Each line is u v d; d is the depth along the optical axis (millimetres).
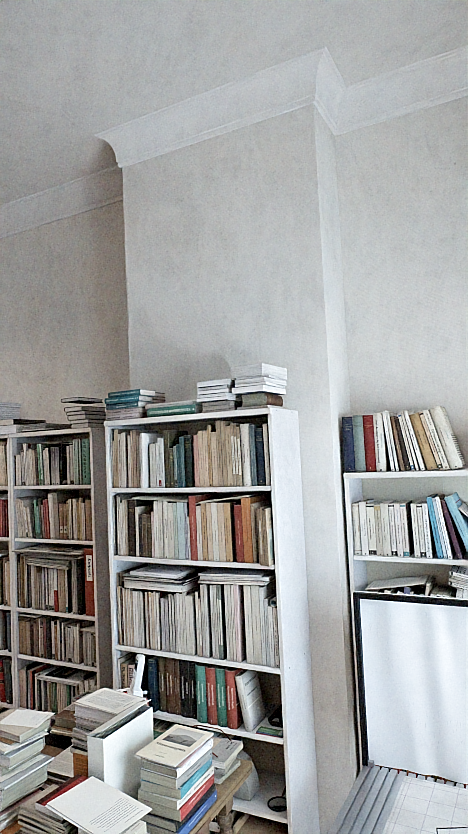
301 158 2457
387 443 2306
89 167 3208
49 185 3396
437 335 2457
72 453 3018
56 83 2477
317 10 2129
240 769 2009
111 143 2902
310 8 2118
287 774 2067
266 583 2149
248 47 2310
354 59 2409
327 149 2581
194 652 2279
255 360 2525
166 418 2356
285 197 2485
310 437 2394
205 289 2658
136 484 2438
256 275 2538
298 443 2375
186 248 2715
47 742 2192
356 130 2656
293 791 2085
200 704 2255
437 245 2470
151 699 2364
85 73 2421
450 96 2453
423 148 2511
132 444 2455
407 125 2547
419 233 2507
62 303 3479
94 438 2959
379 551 2314
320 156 2476
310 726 2277
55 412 3473
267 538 2096
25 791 1749
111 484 2504
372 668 2063
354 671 2395
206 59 2370
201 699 2254
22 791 1741
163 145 2775
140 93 2573
